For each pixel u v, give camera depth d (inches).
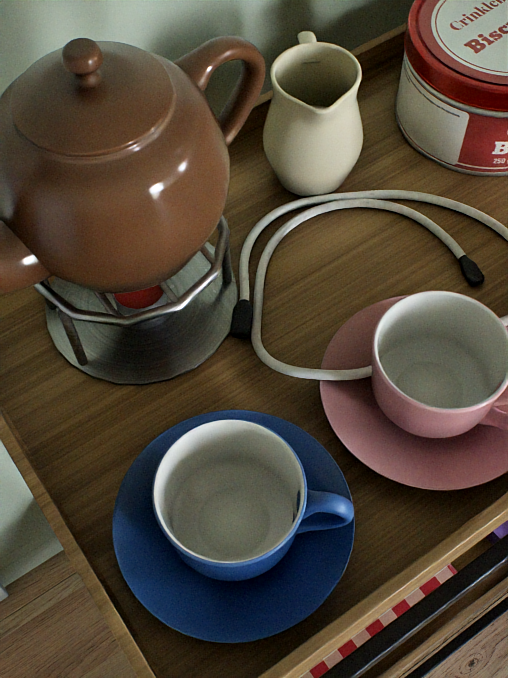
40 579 47.68
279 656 18.57
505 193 25.53
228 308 23.39
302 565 19.13
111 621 17.99
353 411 21.12
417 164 26.25
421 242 24.61
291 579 18.97
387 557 19.69
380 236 24.77
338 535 19.29
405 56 25.23
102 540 20.07
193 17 25.67
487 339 20.64
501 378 19.81
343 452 21.13
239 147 26.82
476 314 20.49
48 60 17.55
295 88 24.72
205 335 22.94
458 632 45.60
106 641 45.79
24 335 23.22
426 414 19.06
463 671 44.53
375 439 20.71
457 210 25.07
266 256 24.15
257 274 23.84
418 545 19.82
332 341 21.95
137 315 19.94
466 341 21.39
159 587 18.83
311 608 18.36
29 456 21.25
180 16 25.34
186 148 17.11
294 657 17.51
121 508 19.71
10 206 17.40
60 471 21.04
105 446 21.38
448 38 24.28
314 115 22.23
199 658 18.59
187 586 18.97
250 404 21.91
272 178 26.08
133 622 19.04
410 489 20.57
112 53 17.42
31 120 16.69
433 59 23.80
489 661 44.77
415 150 26.57
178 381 22.33
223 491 20.09
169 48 25.99
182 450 18.83
